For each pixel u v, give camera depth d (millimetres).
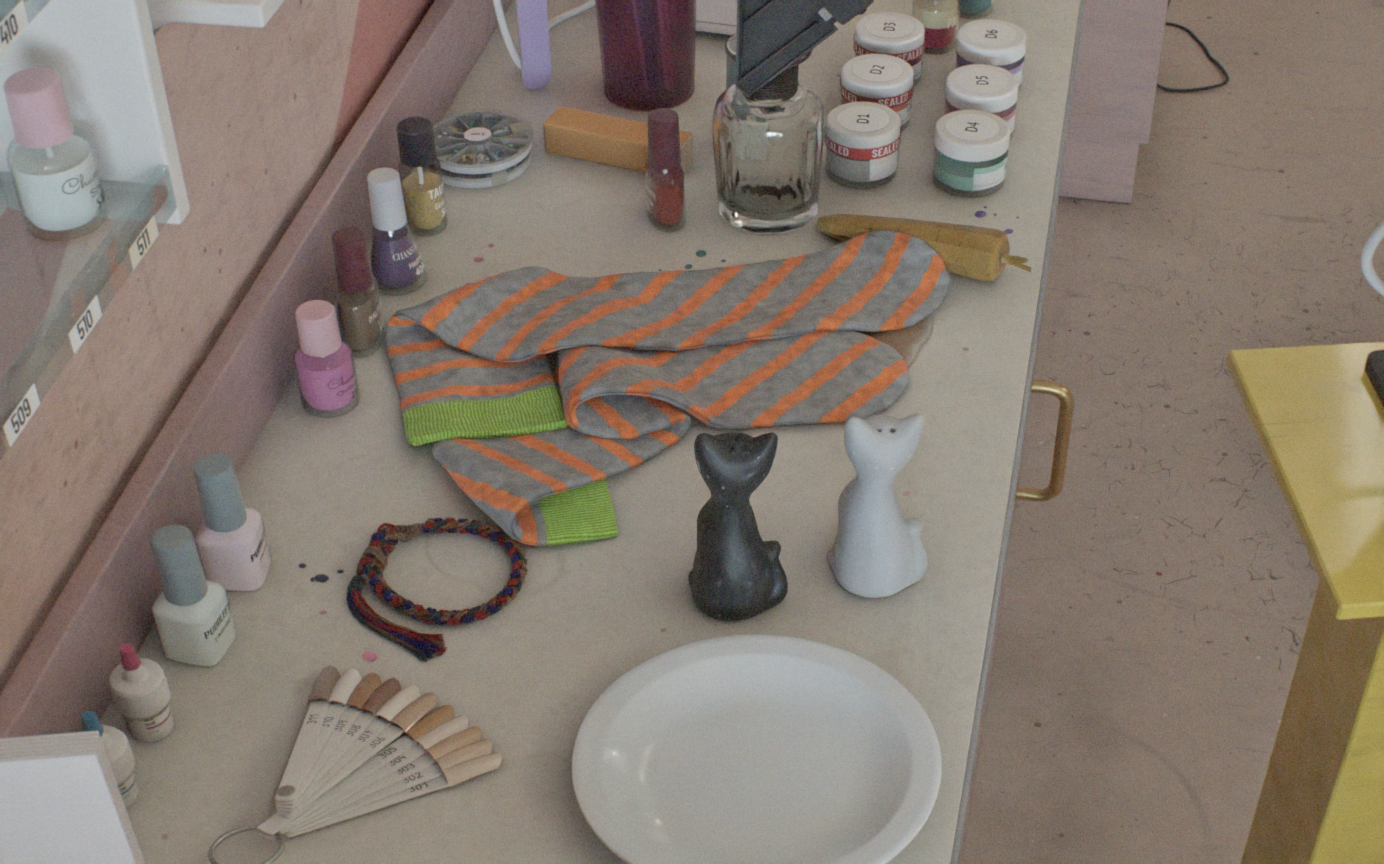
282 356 1198
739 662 1022
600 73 1483
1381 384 1223
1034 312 1263
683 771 981
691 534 1116
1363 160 2922
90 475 1027
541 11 1427
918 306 1256
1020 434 1176
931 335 1246
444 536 1116
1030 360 1228
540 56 1450
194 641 1029
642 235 1328
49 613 977
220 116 1126
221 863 947
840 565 1073
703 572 1051
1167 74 3104
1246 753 2085
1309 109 3028
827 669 1016
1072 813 2030
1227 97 3053
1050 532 2339
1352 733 1274
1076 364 2570
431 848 954
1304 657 1357
